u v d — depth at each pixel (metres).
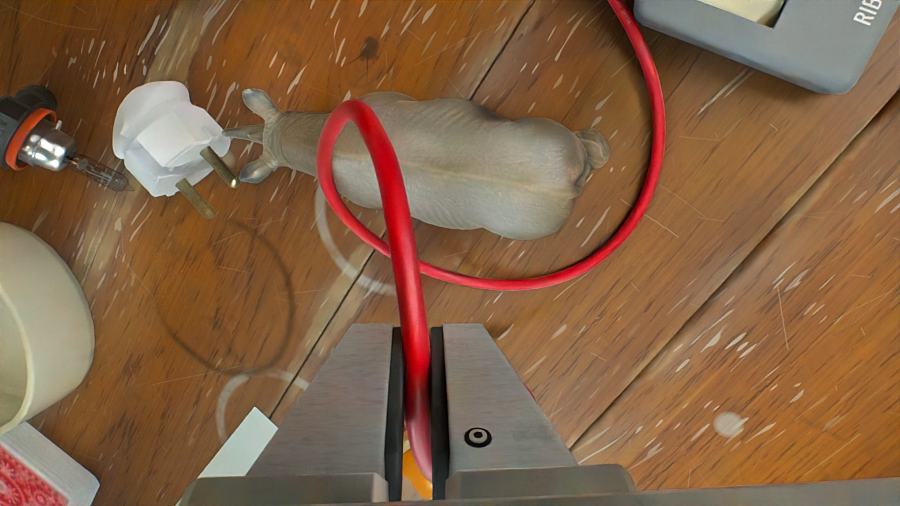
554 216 0.172
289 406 0.278
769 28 0.168
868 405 0.214
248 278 0.264
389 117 0.177
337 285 0.254
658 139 0.203
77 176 0.272
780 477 0.230
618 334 0.230
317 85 0.232
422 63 0.220
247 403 0.283
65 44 0.255
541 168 0.166
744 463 0.232
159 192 0.230
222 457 0.296
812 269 0.207
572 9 0.203
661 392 0.232
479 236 0.233
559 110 0.213
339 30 0.224
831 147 0.195
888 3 0.160
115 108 0.257
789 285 0.210
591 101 0.209
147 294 0.280
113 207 0.272
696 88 0.200
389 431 0.080
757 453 0.229
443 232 0.236
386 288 0.249
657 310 0.224
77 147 0.268
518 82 0.214
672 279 0.219
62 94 0.262
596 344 0.233
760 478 0.232
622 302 0.226
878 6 0.160
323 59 0.229
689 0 0.171
